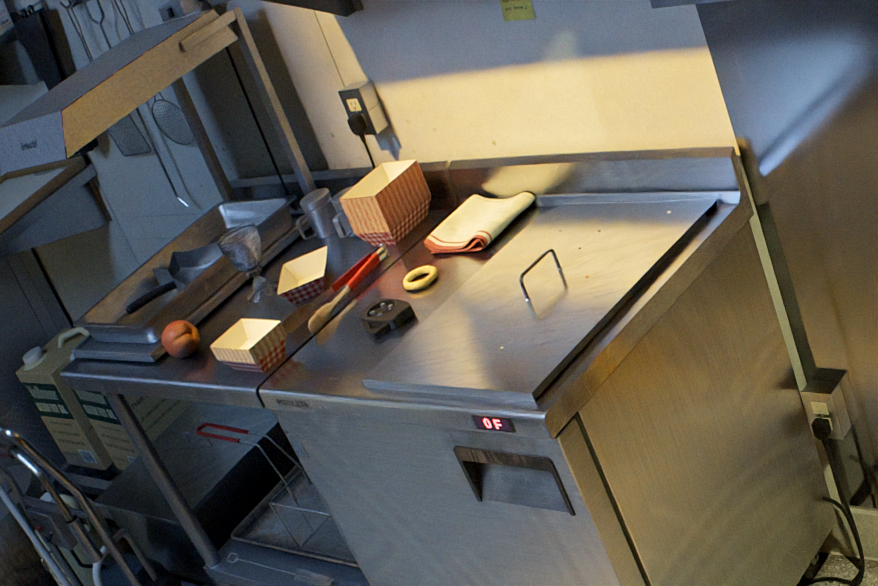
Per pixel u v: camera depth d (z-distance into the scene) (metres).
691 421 2.331
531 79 2.465
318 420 2.311
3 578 3.489
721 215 2.357
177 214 3.309
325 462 2.398
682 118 2.374
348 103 2.665
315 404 2.255
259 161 3.001
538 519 2.192
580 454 2.073
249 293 2.697
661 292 2.205
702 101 2.328
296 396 2.270
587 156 2.497
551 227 2.475
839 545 2.966
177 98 2.854
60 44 3.051
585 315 2.157
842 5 2.066
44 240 3.305
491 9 2.386
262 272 2.770
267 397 2.319
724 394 2.414
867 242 2.380
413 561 2.488
